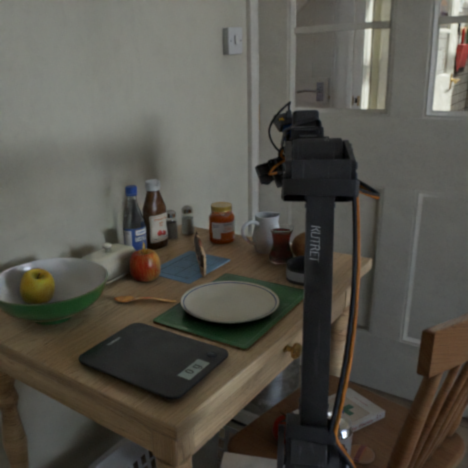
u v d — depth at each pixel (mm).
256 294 1144
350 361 614
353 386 1330
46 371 969
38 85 1249
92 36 1344
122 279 1315
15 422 1237
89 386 894
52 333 1077
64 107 1318
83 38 1323
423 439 883
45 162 1304
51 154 1314
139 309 1152
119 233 1548
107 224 1504
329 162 632
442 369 752
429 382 772
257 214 1416
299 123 1143
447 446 1101
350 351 613
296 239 1338
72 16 1286
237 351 963
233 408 971
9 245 1268
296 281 1209
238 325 1041
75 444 1565
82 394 914
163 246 1508
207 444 1665
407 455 845
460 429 1785
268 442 1163
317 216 638
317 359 646
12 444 1243
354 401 1245
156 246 1493
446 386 822
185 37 1615
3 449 1362
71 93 1326
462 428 1788
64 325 1106
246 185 2035
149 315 1122
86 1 1309
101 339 1040
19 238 1286
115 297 1202
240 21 1819
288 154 676
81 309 1059
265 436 1183
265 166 1278
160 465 871
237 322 1012
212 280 1271
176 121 1653
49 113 1287
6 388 1197
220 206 1484
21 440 1251
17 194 1259
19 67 1201
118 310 1155
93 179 1434
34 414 1422
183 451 862
